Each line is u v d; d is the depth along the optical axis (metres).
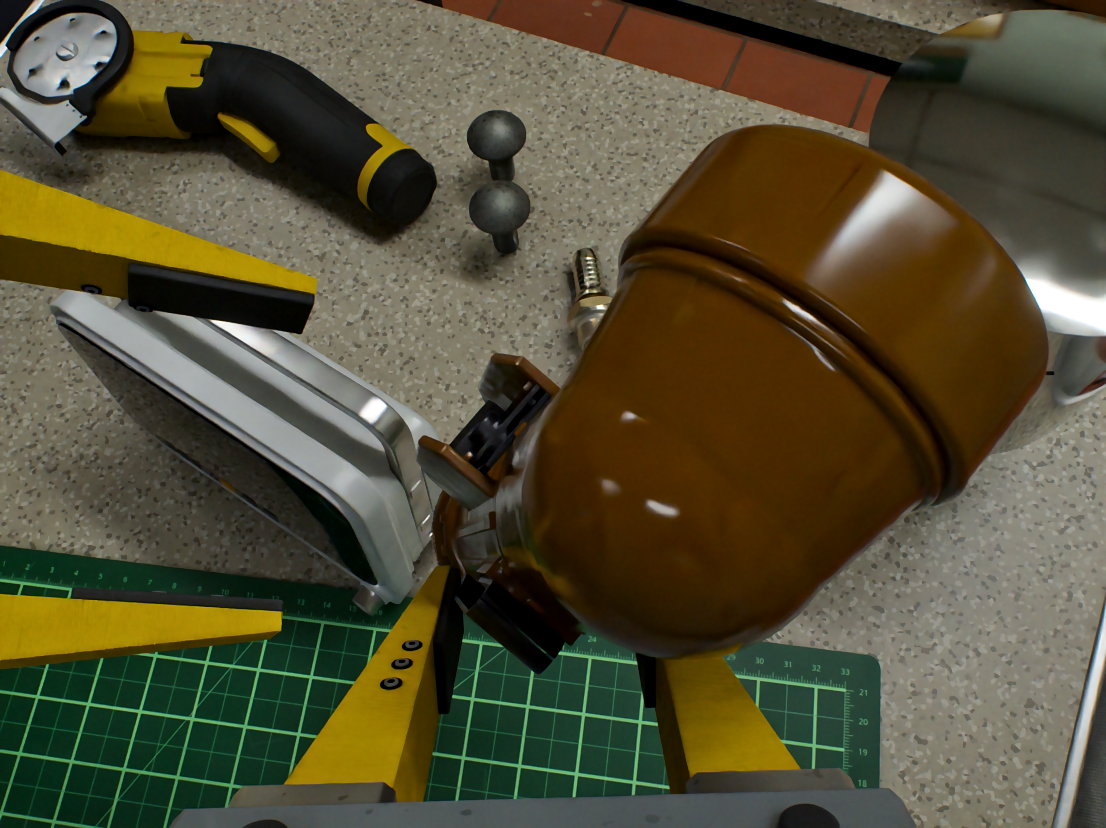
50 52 0.528
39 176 0.551
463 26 0.572
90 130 0.549
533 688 0.427
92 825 0.418
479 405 0.482
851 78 1.443
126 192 0.543
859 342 0.094
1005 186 0.298
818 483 0.097
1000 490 0.450
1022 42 0.319
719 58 1.472
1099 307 0.283
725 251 0.099
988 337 0.097
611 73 0.552
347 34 0.575
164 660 0.442
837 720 0.415
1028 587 0.433
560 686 0.427
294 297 0.173
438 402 0.484
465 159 0.537
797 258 0.095
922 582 0.436
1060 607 0.429
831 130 0.529
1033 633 0.425
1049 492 0.448
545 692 0.426
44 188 0.160
